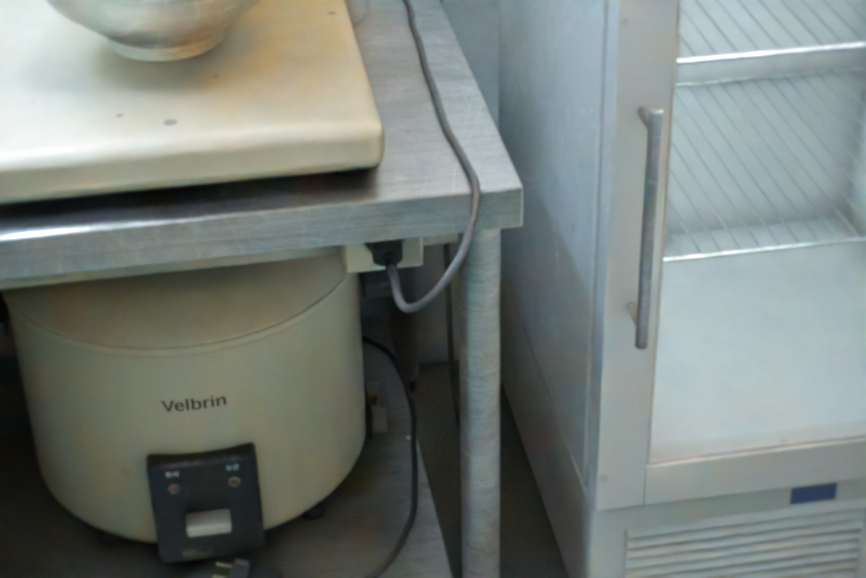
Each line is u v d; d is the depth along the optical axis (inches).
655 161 52.79
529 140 68.03
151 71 54.29
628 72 52.79
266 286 61.55
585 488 64.56
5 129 50.80
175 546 64.13
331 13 58.24
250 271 61.92
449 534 74.05
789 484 64.00
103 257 50.67
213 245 51.10
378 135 51.02
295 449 64.59
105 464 63.48
